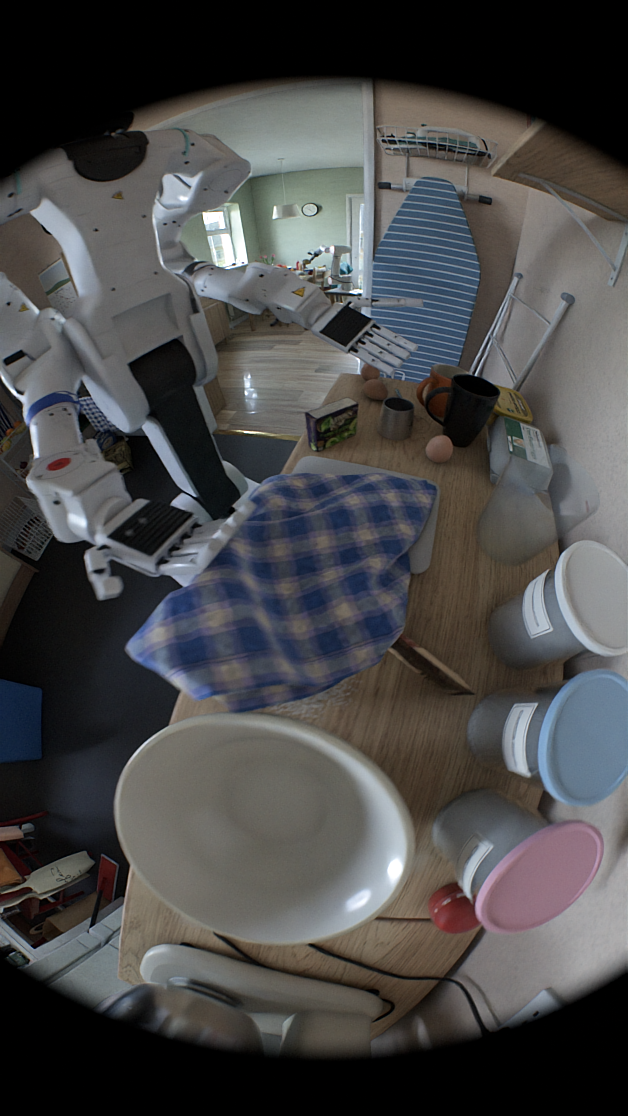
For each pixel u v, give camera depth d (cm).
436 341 87.3
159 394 41.5
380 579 30.2
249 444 180.2
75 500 22.1
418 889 18.2
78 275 17.4
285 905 13.8
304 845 21.4
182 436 53.7
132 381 35.9
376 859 15.8
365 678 30.8
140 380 36.8
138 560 24.3
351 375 60.2
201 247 183.6
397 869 13.4
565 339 35.2
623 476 25.1
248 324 321.5
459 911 12.8
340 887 15.1
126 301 24.3
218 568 25.3
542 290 38.9
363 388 57.0
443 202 33.9
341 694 30.0
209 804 22.7
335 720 28.8
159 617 21.5
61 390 26.8
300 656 25.8
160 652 19.2
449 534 38.9
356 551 31.3
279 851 20.9
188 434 54.7
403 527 32.3
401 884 12.3
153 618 21.8
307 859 19.6
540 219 24.1
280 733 20.9
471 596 34.6
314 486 38.3
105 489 24.9
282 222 218.0
